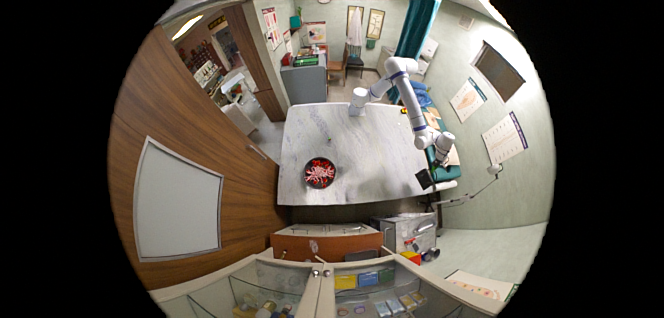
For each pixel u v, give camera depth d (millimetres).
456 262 459
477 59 460
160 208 133
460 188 1192
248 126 1657
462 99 983
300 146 1265
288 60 1278
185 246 197
